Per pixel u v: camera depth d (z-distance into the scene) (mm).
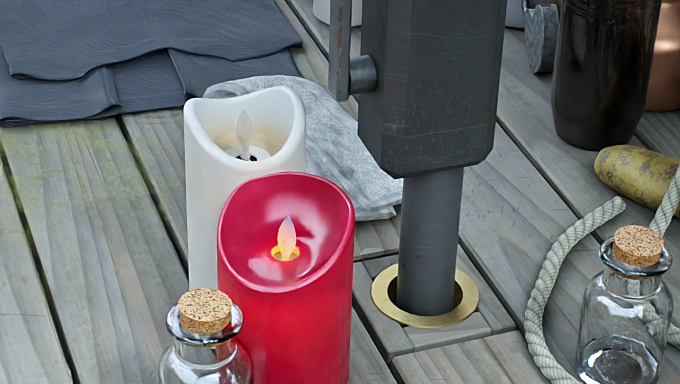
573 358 966
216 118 957
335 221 897
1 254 1042
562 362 963
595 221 1077
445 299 1003
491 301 1013
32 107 1189
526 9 1302
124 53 1259
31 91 1211
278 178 907
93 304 999
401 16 862
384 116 902
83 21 1302
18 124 1175
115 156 1148
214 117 955
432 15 864
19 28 1284
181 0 1338
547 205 1109
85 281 1019
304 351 885
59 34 1284
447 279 994
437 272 986
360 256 1052
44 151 1151
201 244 950
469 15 873
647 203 1094
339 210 895
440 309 1005
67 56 1252
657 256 895
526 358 965
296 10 1362
